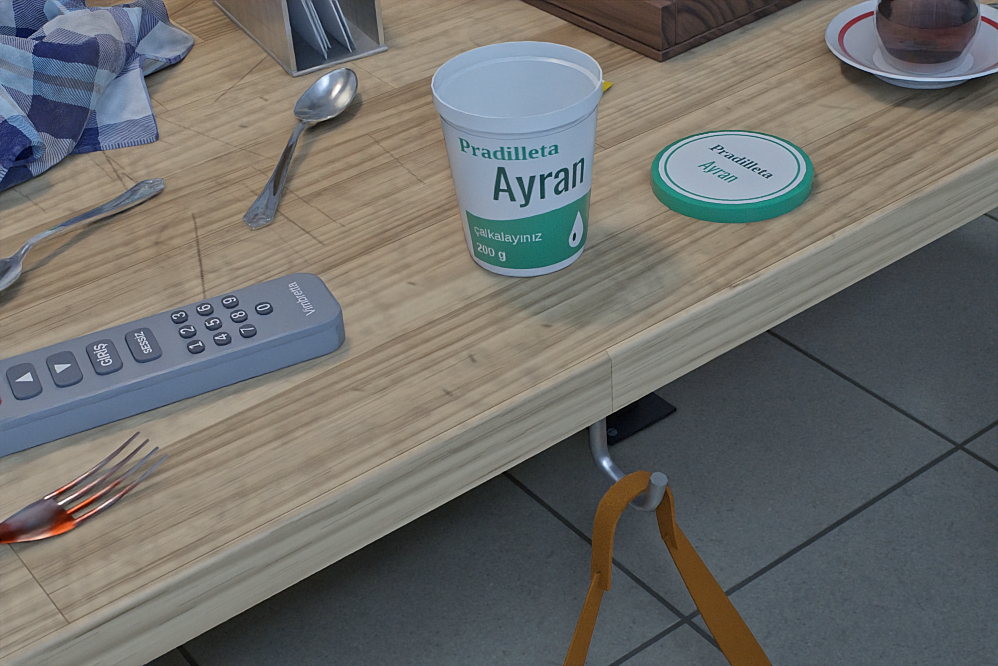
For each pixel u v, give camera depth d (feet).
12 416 2.056
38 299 2.382
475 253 2.362
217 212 2.559
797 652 4.997
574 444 5.901
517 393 2.121
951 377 6.087
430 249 2.428
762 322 2.362
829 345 6.303
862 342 6.306
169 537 1.931
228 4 3.163
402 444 2.048
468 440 2.079
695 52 2.926
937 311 6.446
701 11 2.904
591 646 5.072
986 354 6.192
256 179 2.640
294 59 2.934
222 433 2.090
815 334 6.369
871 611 5.120
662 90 2.810
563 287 2.321
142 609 1.861
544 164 2.214
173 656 5.151
